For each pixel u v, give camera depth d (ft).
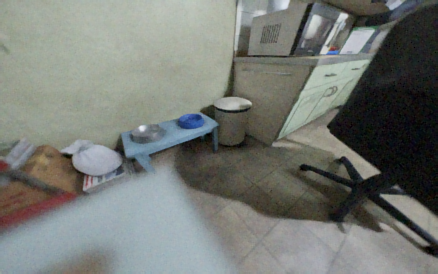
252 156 3.512
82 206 0.475
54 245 0.378
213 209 2.333
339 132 1.987
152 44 2.180
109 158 2.286
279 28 2.310
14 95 1.701
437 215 1.135
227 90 3.849
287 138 4.222
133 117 2.769
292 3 3.212
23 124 1.913
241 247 1.872
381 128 1.452
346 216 2.205
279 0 2.191
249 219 2.185
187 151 3.729
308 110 3.523
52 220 0.436
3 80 1.584
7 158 1.572
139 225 0.420
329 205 2.366
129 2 1.759
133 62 2.186
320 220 2.158
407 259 1.741
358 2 3.900
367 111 1.583
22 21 1.419
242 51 3.214
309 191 2.609
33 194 1.694
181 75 2.787
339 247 1.857
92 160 2.098
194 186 2.743
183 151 3.731
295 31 2.155
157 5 1.926
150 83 2.540
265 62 2.639
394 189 2.334
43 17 1.474
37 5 1.411
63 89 1.920
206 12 2.329
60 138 2.274
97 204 0.481
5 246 0.378
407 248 1.838
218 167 3.190
